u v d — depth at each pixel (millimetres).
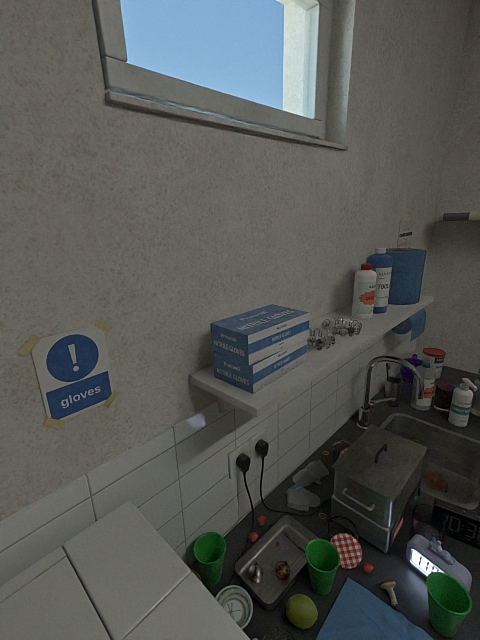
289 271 1002
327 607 825
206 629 475
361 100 1095
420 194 1649
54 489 616
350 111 1063
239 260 840
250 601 821
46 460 595
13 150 476
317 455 1318
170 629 476
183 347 765
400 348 1892
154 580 538
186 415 815
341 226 1169
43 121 494
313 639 768
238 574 870
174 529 853
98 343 615
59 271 547
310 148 956
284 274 987
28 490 584
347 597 839
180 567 555
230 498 1001
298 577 891
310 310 1134
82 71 518
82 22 507
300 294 1070
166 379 749
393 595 832
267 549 963
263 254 901
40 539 608
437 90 1525
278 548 965
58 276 548
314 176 996
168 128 634
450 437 1428
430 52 1389
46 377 562
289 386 724
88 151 544
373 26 1057
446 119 1684
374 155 1234
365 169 1208
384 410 1595
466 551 948
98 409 645
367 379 1404
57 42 489
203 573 856
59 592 525
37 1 466
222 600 836
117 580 541
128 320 652
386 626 781
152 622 485
